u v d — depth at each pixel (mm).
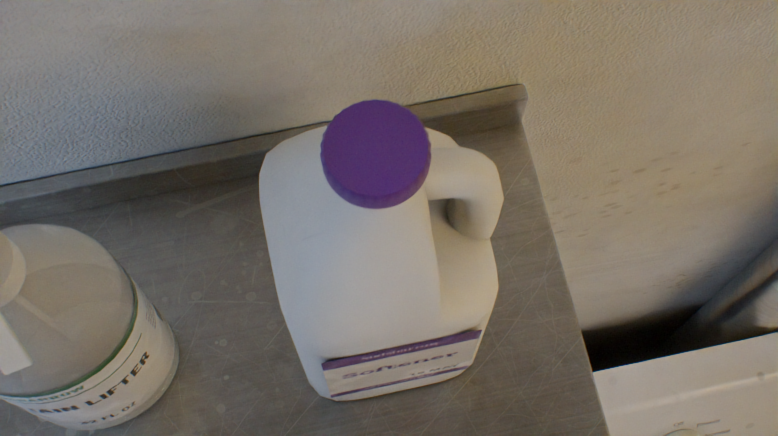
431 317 478
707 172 909
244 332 644
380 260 443
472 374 636
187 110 598
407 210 432
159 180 649
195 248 660
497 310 648
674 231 1068
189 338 643
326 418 628
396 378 585
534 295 651
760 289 1184
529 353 640
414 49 587
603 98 709
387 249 441
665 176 894
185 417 628
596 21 602
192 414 629
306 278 458
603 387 1252
